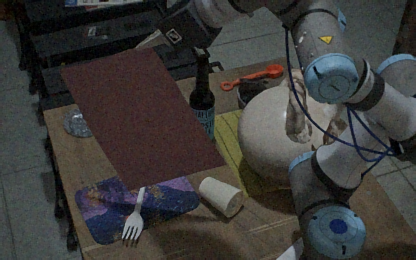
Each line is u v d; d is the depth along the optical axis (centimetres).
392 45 306.4
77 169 131.0
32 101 269.5
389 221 123.8
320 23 76.2
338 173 100.4
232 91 150.0
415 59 92.9
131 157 116.3
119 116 109.7
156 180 119.2
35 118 262.2
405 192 239.7
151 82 102.6
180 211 123.8
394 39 310.0
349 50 74.5
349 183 101.2
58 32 224.5
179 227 121.3
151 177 118.9
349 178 100.9
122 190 127.1
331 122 118.3
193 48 216.3
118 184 128.2
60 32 224.5
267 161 117.2
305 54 74.5
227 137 138.8
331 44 73.2
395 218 124.4
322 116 117.5
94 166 131.7
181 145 111.8
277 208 125.3
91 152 134.5
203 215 123.5
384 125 82.0
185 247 118.1
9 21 310.5
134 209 122.7
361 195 128.4
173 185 128.5
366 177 131.9
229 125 141.5
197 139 110.3
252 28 312.4
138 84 103.4
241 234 120.6
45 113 142.6
